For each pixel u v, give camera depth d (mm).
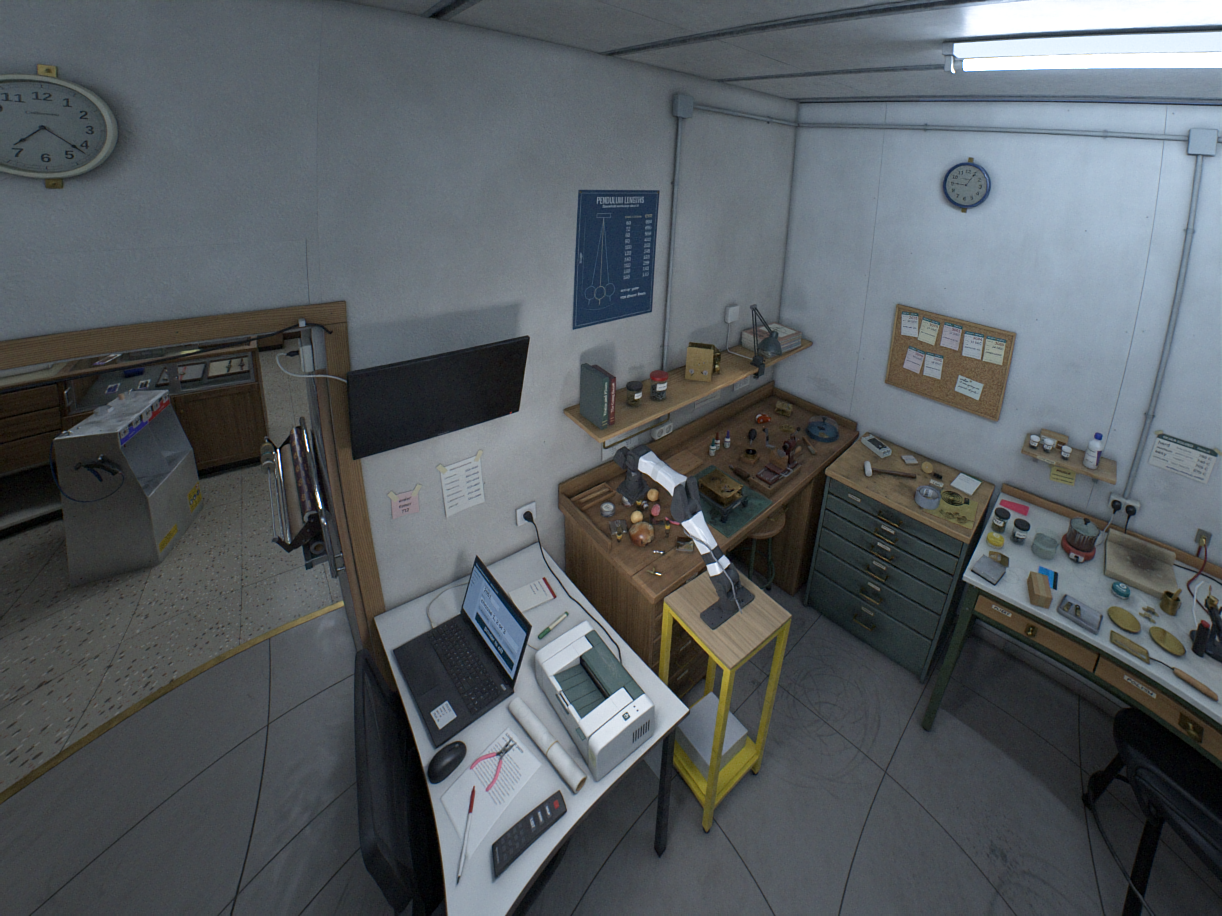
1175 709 1091
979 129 2085
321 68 1148
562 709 1085
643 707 1063
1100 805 1383
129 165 869
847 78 1921
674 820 1306
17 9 730
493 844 832
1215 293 1470
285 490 1511
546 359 1771
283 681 1567
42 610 1739
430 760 966
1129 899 1152
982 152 2100
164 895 1154
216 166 1000
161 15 877
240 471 2709
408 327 1393
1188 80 1224
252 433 2765
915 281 2340
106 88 825
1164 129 1587
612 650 1359
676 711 1169
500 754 1002
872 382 2508
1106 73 1312
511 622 1250
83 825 1260
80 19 783
